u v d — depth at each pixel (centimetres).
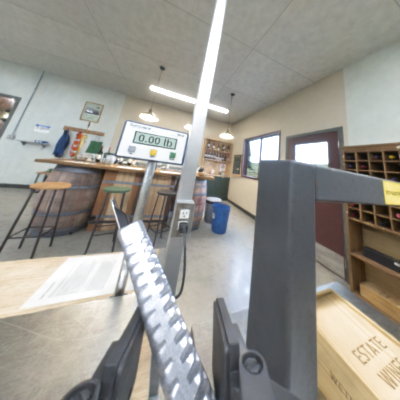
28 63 352.3
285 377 14.9
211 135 552.8
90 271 40.9
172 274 49.9
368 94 190.9
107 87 422.6
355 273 151.1
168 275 49.4
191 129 61.2
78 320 24.7
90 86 416.9
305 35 185.4
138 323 7.5
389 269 130.4
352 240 157.8
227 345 6.4
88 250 162.6
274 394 5.3
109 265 44.0
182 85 351.1
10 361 19.1
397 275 122.8
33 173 342.8
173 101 454.8
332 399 28.8
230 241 228.2
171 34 212.6
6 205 240.0
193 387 6.3
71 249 160.3
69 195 184.3
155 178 241.6
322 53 207.9
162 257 168.7
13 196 280.4
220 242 220.8
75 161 204.8
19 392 16.9
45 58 320.6
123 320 25.6
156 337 7.1
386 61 181.0
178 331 7.6
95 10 192.6
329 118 232.2
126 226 10.9
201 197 257.2
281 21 172.8
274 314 17.5
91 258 45.8
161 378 6.4
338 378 28.6
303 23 171.4
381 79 181.7
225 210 253.7
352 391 26.6
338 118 219.4
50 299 32.1
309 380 15.6
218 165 543.3
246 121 496.1
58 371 18.8
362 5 146.4
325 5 150.9
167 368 6.5
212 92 363.8
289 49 209.2
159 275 9.1
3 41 283.4
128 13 190.2
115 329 24.2
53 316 24.7
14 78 354.8
